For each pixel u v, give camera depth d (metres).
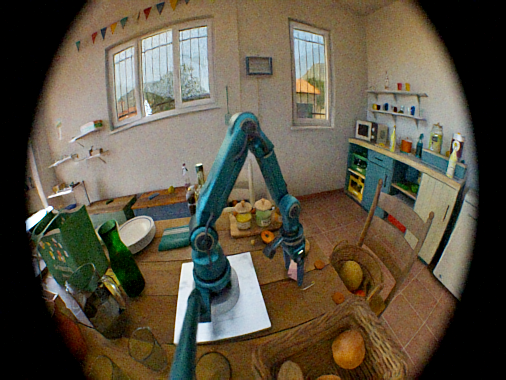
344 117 2.227
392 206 0.627
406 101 1.410
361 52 1.868
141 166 1.920
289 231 0.396
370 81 2.010
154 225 0.713
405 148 1.458
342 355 0.225
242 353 0.301
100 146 1.654
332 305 0.382
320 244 1.680
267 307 0.412
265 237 0.647
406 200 1.437
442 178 0.796
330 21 1.649
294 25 1.691
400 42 1.182
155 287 0.456
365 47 1.838
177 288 0.465
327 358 0.256
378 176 1.749
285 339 0.260
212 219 0.336
